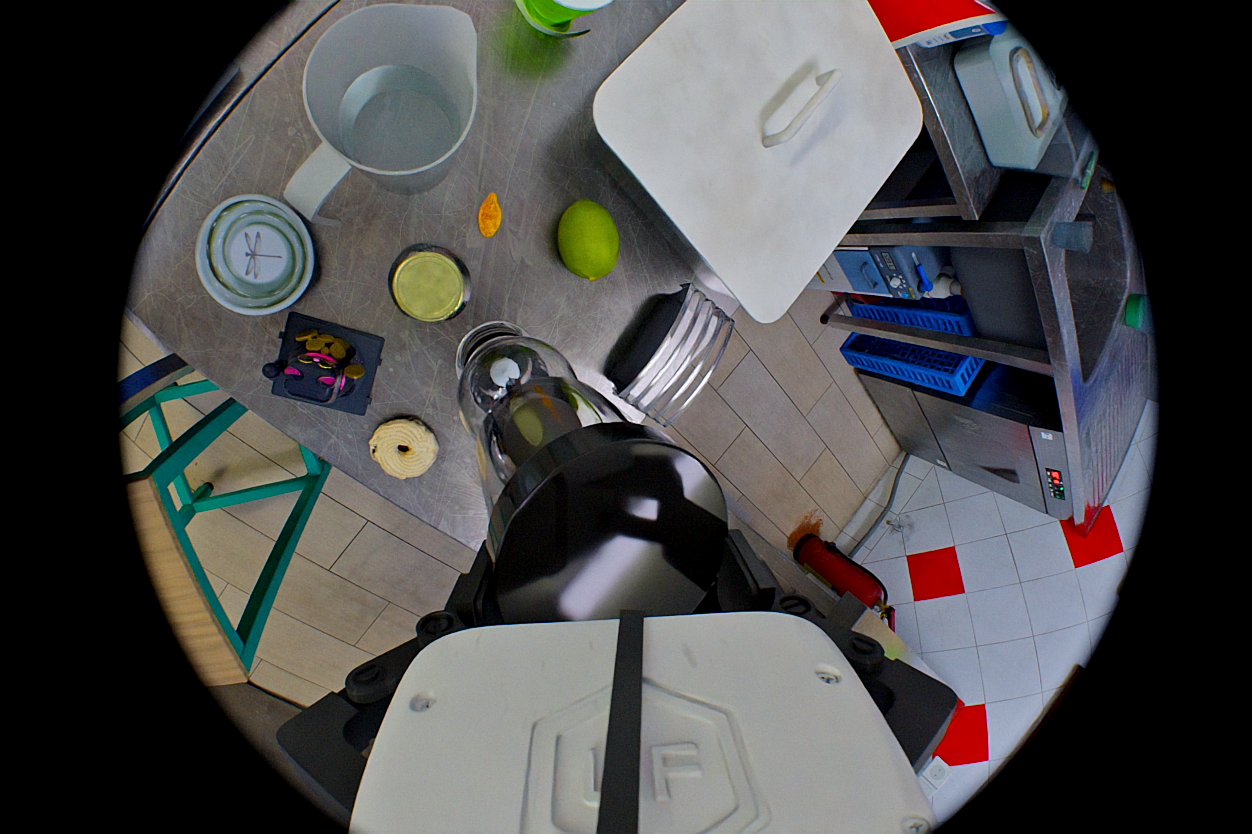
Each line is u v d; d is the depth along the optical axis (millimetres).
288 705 1226
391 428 412
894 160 464
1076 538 1427
